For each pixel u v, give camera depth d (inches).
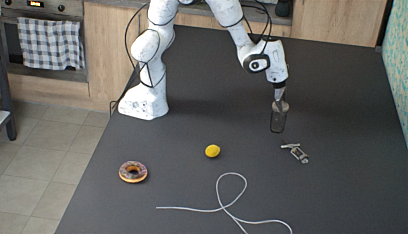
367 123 101.53
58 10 137.69
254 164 89.51
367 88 111.94
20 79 151.77
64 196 128.42
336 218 80.62
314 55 122.15
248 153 91.77
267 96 106.80
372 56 123.69
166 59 116.05
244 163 89.55
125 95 99.15
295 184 86.17
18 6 138.50
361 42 133.07
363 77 115.55
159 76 94.85
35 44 141.18
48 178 133.08
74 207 78.78
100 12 137.57
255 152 92.12
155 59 91.31
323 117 102.15
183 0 82.64
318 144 95.17
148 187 83.29
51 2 136.73
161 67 93.91
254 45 92.26
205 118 99.25
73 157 140.15
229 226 77.83
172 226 77.07
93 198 80.54
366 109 105.43
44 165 136.87
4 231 118.43
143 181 84.31
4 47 145.65
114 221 77.09
